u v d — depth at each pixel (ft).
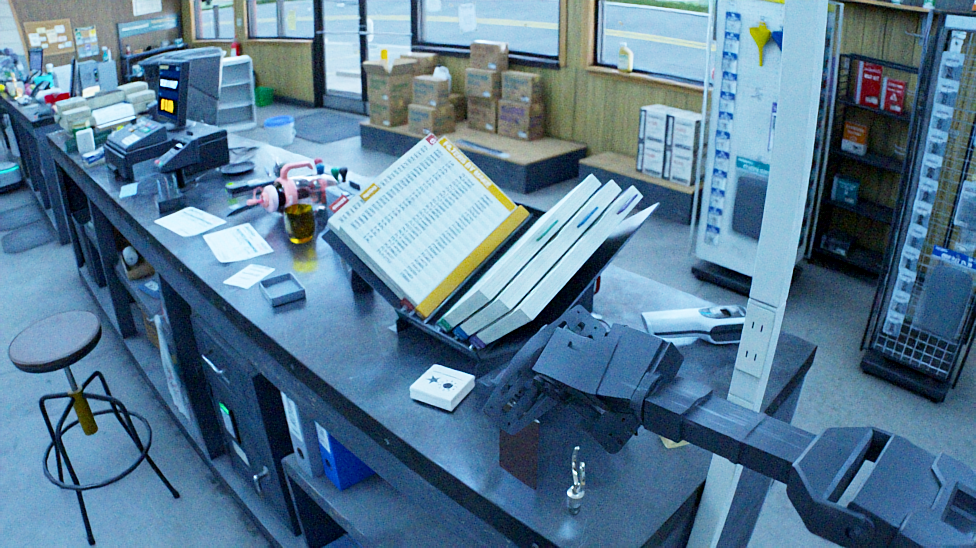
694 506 2.914
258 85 29.600
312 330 4.066
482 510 2.862
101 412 7.014
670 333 3.853
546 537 2.603
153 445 7.652
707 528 2.914
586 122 17.204
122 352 9.609
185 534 6.356
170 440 7.778
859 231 12.821
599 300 4.445
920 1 10.087
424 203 4.018
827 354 9.750
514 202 4.336
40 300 11.188
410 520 4.746
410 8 20.760
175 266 5.196
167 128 7.940
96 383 8.783
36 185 17.034
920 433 7.812
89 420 6.219
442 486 3.041
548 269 3.140
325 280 4.691
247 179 6.937
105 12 30.909
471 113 18.804
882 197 12.155
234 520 6.646
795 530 6.510
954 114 10.391
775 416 3.656
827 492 1.173
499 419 2.179
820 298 11.478
